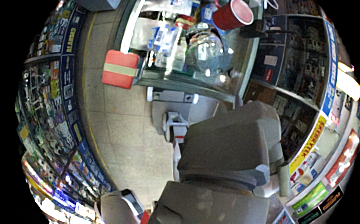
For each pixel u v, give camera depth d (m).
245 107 0.083
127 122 1.253
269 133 0.068
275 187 0.153
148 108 1.250
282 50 0.688
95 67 0.762
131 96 1.106
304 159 0.508
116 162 1.558
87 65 0.697
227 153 0.066
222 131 0.087
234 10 0.122
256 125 0.065
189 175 0.071
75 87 0.735
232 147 0.066
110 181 1.841
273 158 0.178
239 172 0.051
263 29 0.146
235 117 0.084
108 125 1.178
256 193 0.188
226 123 0.087
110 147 1.361
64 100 0.537
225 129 0.085
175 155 0.537
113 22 0.560
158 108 1.113
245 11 0.123
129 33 0.169
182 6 0.156
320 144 0.369
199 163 0.074
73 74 0.620
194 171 0.064
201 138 0.101
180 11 0.167
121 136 1.328
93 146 1.243
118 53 0.121
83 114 0.953
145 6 0.135
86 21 0.348
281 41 0.652
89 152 1.154
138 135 1.405
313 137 0.432
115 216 0.071
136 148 1.515
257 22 0.149
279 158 0.171
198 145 0.096
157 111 1.128
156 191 2.554
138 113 1.242
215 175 0.053
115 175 1.752
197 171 0.062
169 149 1.713
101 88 0.918
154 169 1.913
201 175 0.060
